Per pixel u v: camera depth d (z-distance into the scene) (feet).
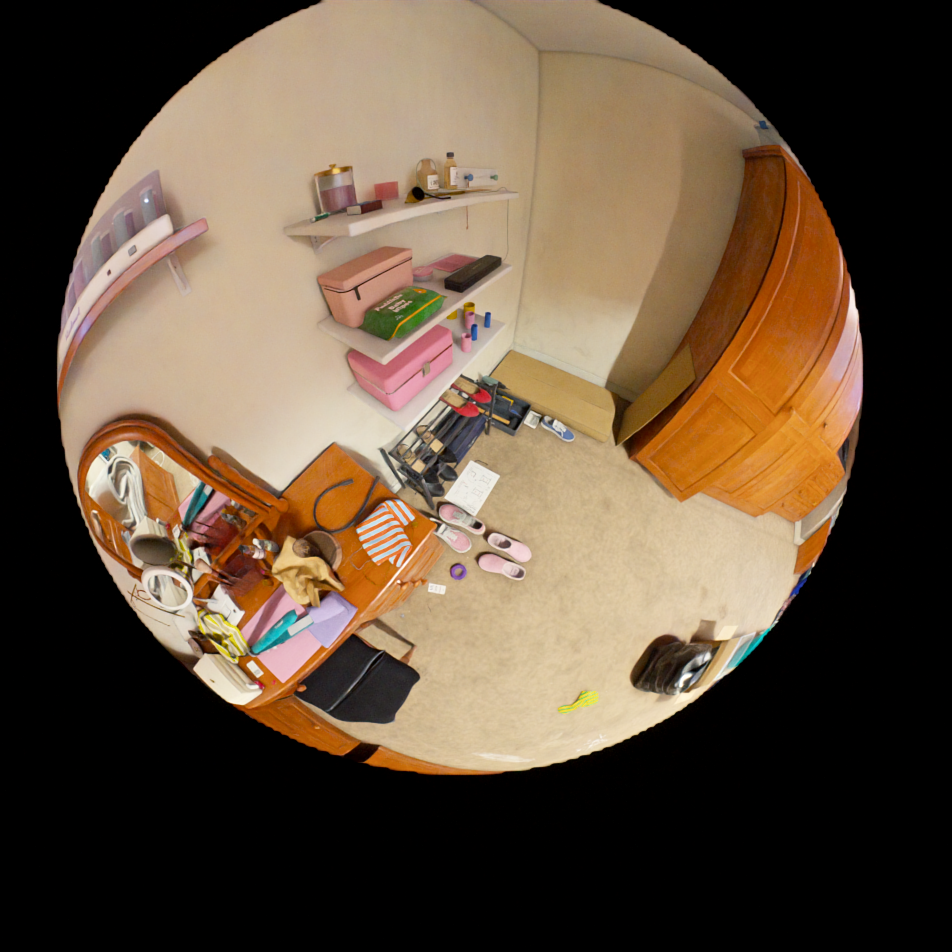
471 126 2.166
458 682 2.033
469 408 3.929
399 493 4.518
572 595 3.037
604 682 1.615
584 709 1.212
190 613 0.759
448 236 2.894
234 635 0.865
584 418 5.352
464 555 3.698
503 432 5.506
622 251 4.073
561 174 3.754
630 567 3.198
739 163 1.388
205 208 0.790
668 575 2.871
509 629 2.729
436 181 1.880
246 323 1.388
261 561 1.551
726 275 2.572
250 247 1.186
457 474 4.450
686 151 2.038
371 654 1.519
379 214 1.099
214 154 0.623
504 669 2.190
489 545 3.815
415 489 4.277
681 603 2.341
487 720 1.367
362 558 1.740
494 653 2.427
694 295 3.590
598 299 5.033
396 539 1.818
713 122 1.179
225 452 1.493
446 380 2.607
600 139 2.862
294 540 1.553
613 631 2.385
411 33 0.791
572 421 5.357
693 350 3.496
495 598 3.140
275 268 1.416
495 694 1.820
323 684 1.106
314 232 1.144
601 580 3.141
